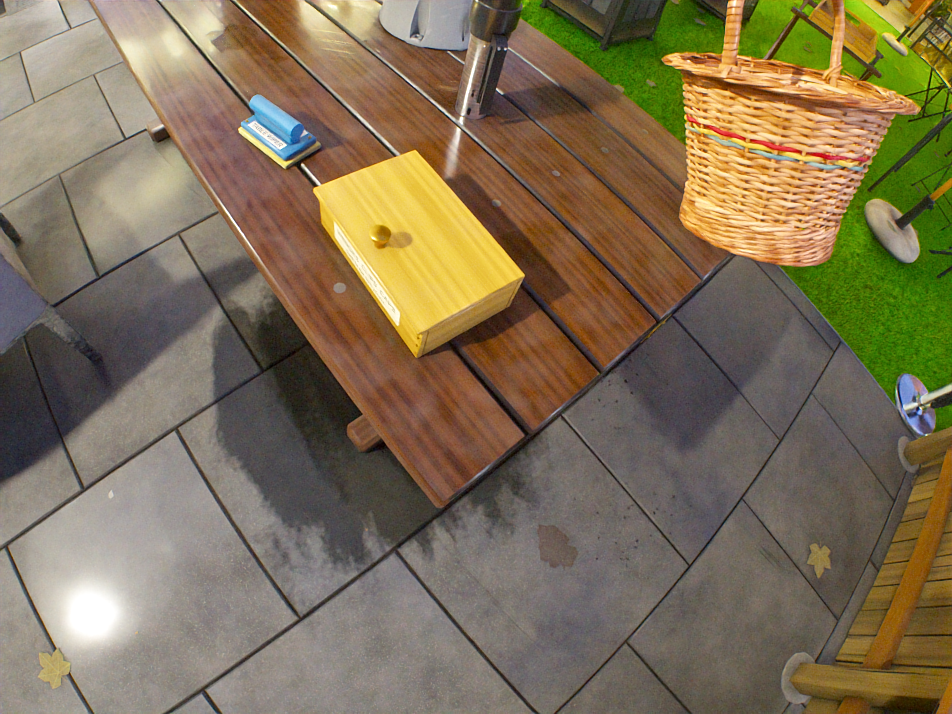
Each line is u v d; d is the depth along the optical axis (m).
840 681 0.985
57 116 1.555
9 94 1.573
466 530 1.216
